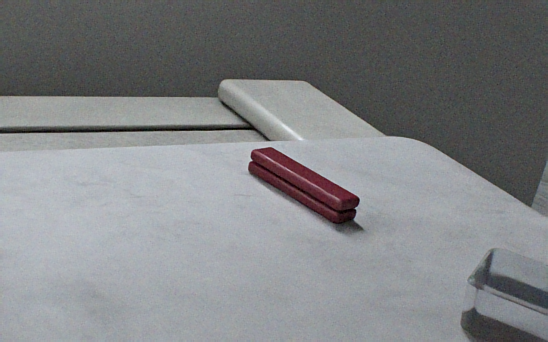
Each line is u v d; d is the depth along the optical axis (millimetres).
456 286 388
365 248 403
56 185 399
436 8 854
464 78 912
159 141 547
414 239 422
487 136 966
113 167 428
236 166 458
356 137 574
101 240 363
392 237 419
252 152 449
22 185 393
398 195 465
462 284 391
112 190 406
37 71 680
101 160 432
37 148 504
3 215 366
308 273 372
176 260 361
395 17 833
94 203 391
